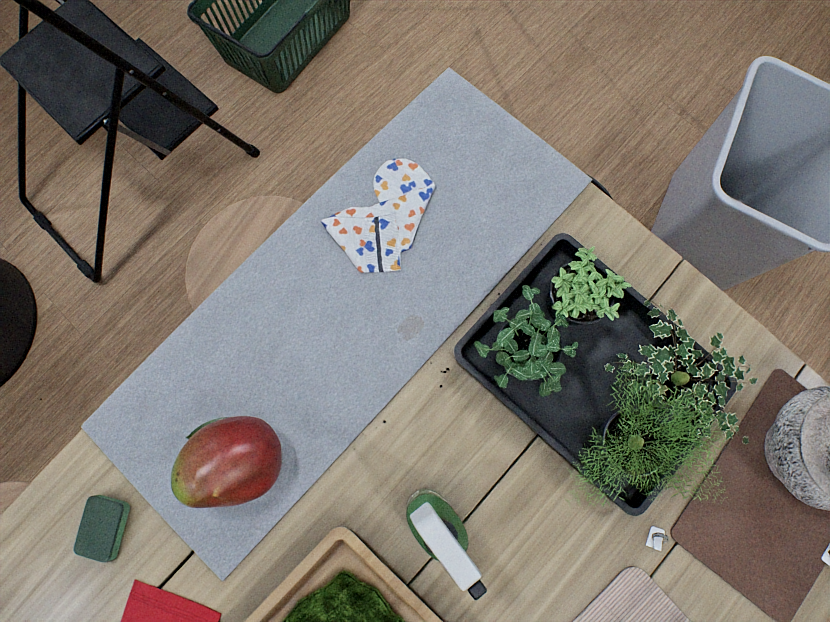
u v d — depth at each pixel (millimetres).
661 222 1536
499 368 778
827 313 1588
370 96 1737
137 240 1623
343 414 761
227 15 1808
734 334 794
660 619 703
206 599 708
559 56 1778
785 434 674
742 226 1197
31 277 1595
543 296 802
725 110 1341
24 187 1567
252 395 766
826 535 726
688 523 730
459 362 747
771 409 766
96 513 707
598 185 1360
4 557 715
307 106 1727
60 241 1598
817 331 1576
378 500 739
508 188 839
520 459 753
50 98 1204
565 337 789
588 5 1828
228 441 654
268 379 771
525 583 717
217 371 773
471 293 802
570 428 760
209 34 1595
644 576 716
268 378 772
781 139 1388
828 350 1563
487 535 730
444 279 806
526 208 832
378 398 767
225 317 791
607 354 783
